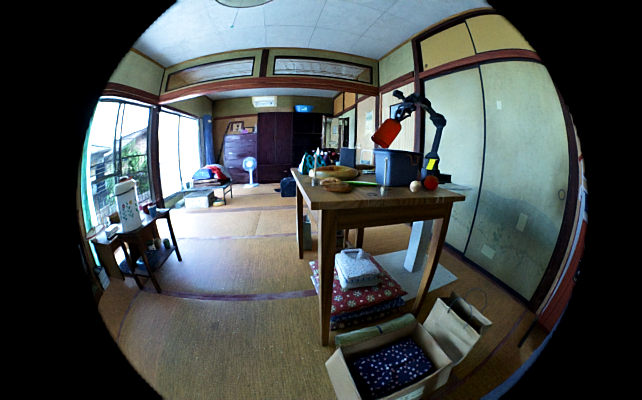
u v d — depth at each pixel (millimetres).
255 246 1580
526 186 754
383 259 1430
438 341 543
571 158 283
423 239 1160
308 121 4380
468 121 1216
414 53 1551
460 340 440
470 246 1288
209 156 3728
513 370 232
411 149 2020
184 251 1328
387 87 2243
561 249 409
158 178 1996
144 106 1407
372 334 686
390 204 515
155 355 348
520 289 729
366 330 709
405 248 1621
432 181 642
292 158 4554
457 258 1387
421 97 825
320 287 594
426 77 1553
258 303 938
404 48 1696
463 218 1408
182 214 2210
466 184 1355
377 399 367
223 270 1186
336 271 1025
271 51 1940
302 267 1332
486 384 281
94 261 468
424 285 755
